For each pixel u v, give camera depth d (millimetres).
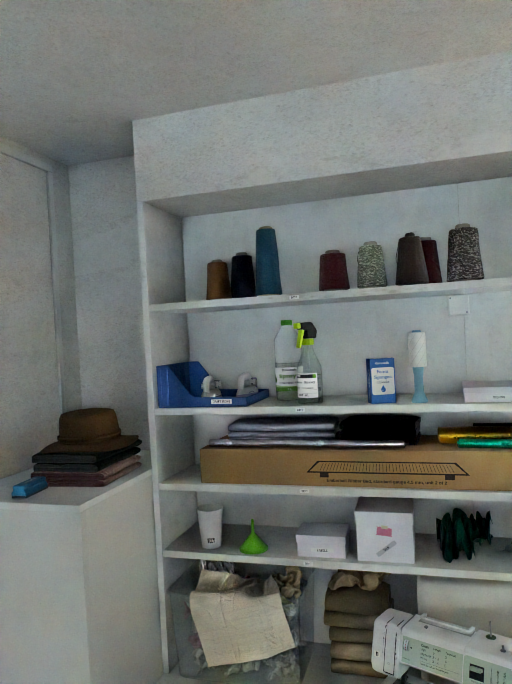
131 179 2231
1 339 1908
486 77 1556
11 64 1469
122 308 2259
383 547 1698
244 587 1869
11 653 1595
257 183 1758
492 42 1490
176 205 1956
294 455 1768
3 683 1606
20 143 2036
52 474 1727
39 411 2075
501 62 1544
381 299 1916
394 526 1687
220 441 1859
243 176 1771
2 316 1918
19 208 2024
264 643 1729
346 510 1996
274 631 1734
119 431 1840
